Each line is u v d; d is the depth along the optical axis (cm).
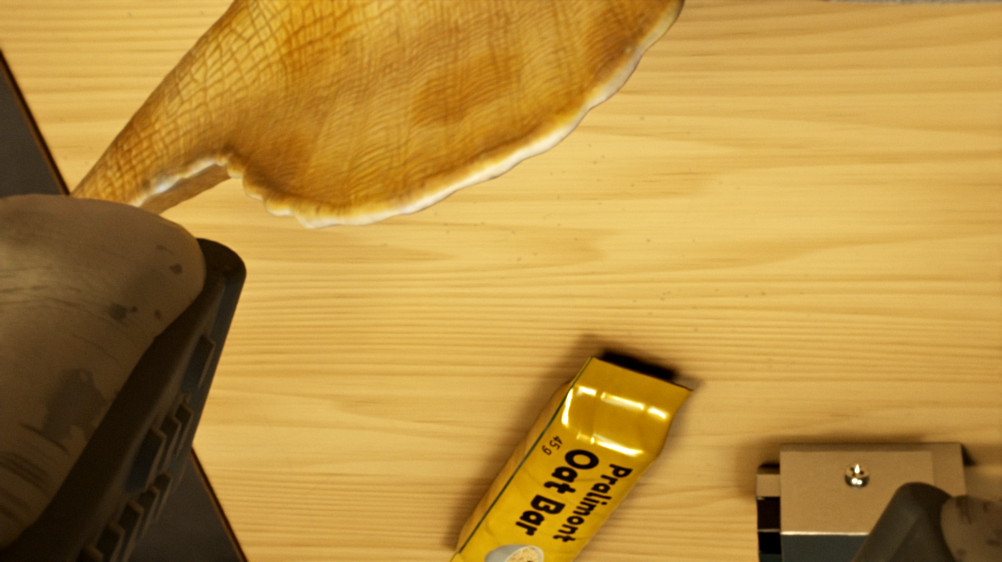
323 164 18.0
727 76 31.1
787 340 37.2
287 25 20.5
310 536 47.6
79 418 5.5
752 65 30.8
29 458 5.1
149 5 31.8
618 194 34.1
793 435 40.1
